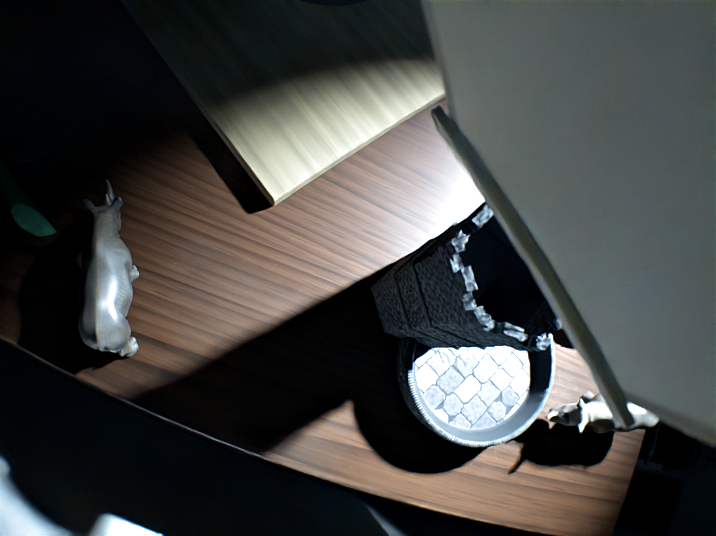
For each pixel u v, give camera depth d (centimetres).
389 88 40.2
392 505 100.9
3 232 32.3
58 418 63.9
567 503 39.3
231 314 35.7
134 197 35.4
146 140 36.4
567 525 38.9
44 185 33.7
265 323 36.2
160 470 64.7
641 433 42.5
